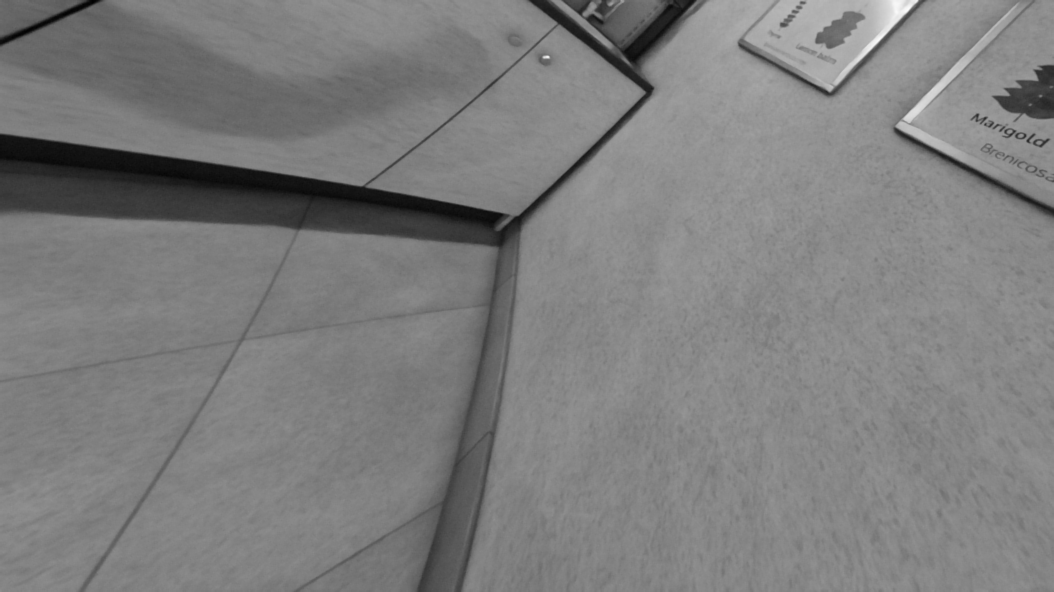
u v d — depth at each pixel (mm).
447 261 1049
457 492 721
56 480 593
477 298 1021
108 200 806
